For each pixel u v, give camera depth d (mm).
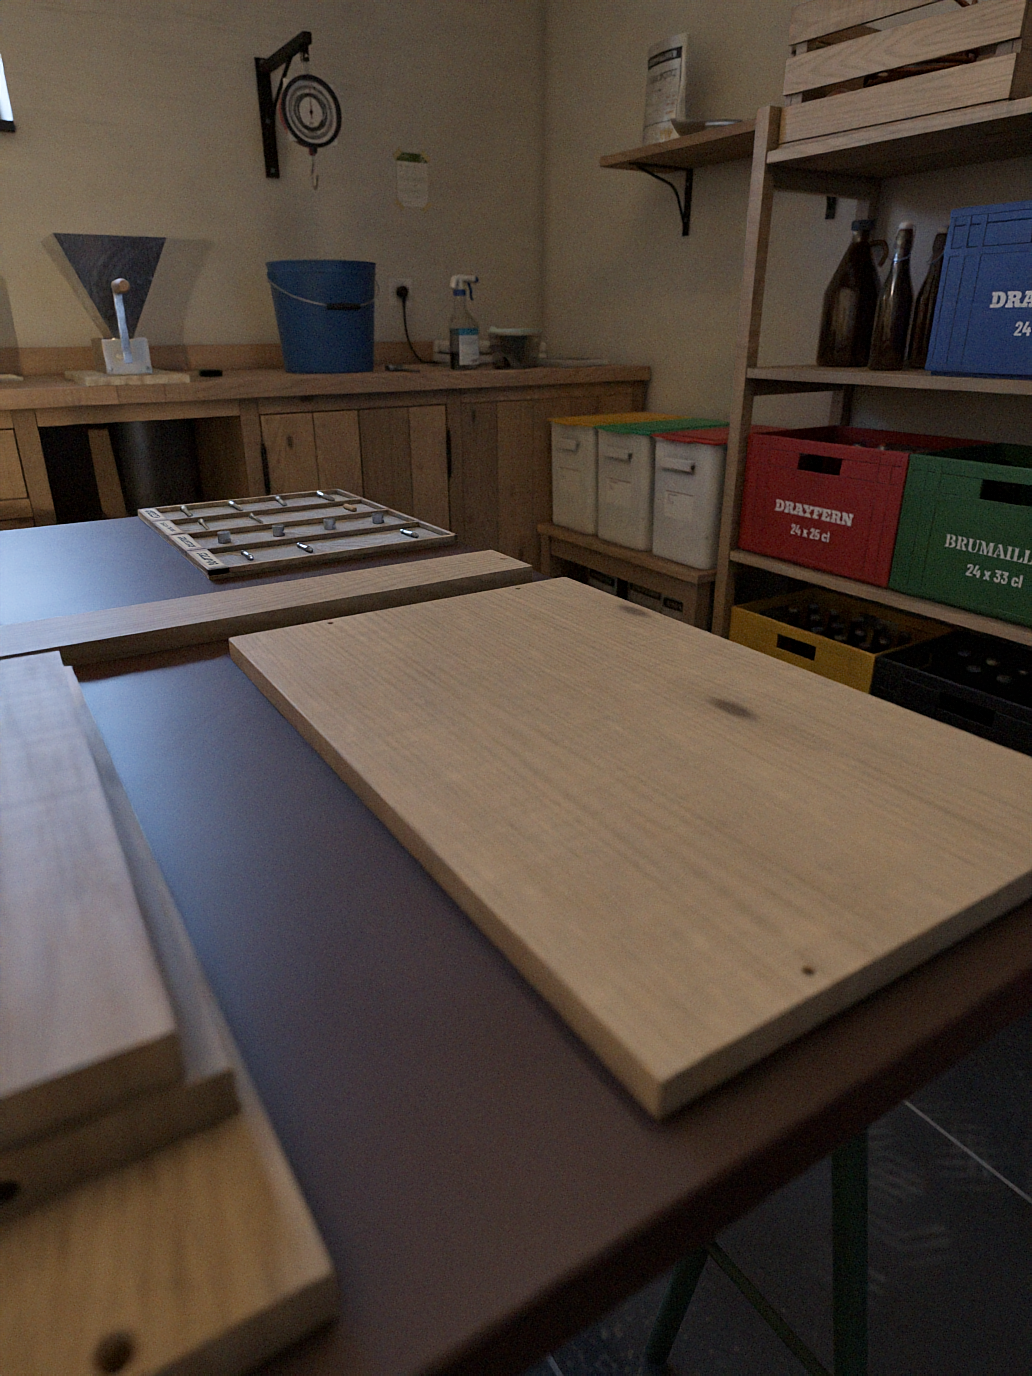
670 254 2526
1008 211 1405
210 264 2485
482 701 550
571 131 2776
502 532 2599
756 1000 306
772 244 2222
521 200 2923
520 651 634
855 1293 612
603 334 2849
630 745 492
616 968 322
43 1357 201
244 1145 253
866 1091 300
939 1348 910
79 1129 237
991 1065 1256
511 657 623
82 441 2442
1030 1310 944
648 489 2228
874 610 2115
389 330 2825
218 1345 207
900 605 1699
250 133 2433
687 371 2566
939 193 1842
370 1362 216
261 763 512
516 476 2562
